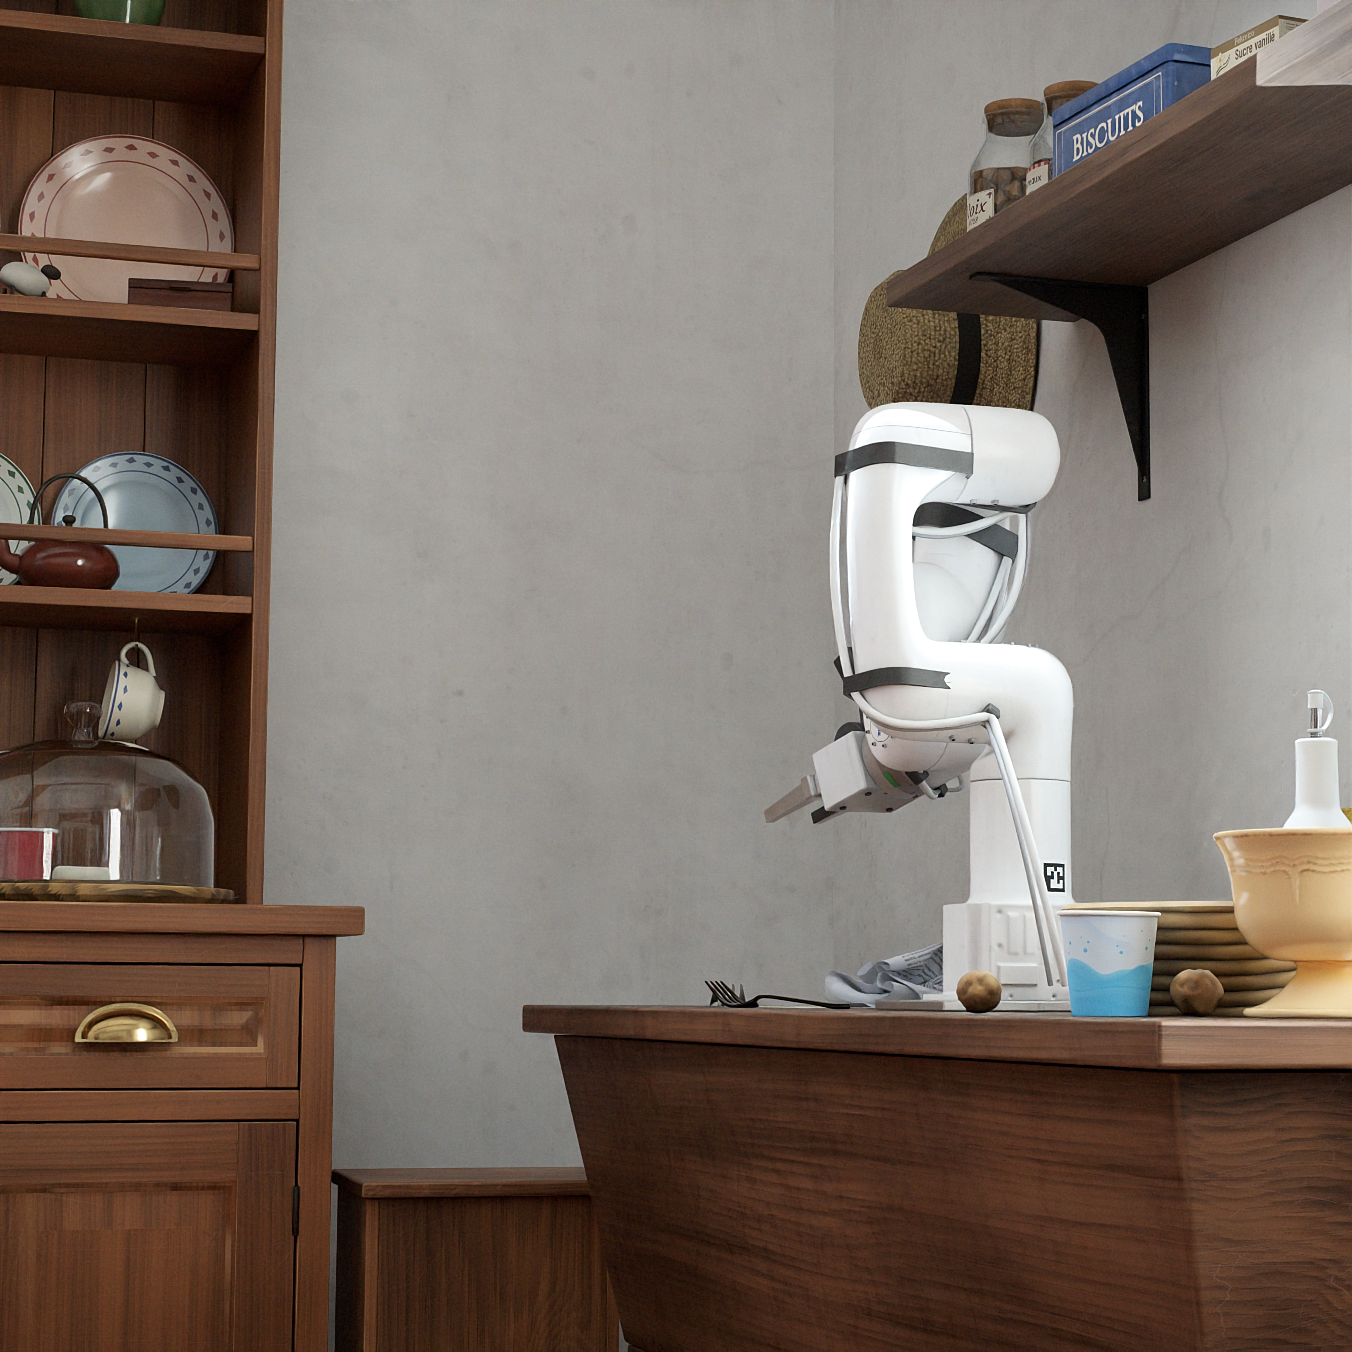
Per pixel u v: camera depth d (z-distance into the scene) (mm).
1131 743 2931
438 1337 2969
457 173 3666
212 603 3274
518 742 3612
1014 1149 1867
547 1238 3009
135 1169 2905
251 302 3384
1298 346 2642
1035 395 3188
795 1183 2281
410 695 3576
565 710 3636
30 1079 2883
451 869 3569
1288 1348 1682
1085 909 1889
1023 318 3194
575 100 3726
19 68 3421
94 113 3518
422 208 3647
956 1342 2014
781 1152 2301
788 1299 2342
